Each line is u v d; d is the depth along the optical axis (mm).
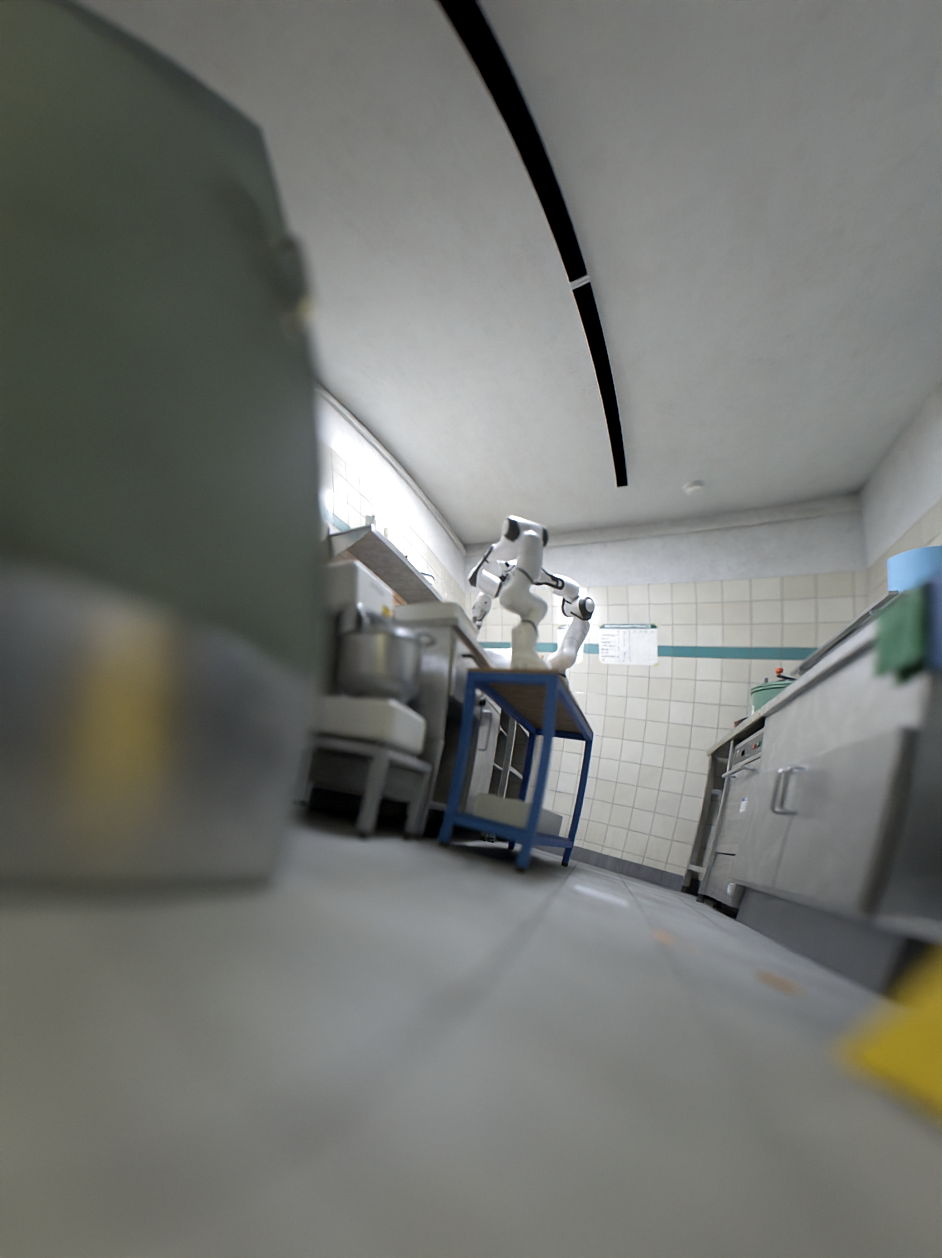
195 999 269
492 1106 116
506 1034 174
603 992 178
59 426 343
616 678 1157
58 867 412
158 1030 233
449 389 1106
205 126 291
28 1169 131
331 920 433
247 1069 195
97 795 413
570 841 1028
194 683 430
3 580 352
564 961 262
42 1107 167
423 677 1243
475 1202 68
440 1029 203
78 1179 127
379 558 1676
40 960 306
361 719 1175
